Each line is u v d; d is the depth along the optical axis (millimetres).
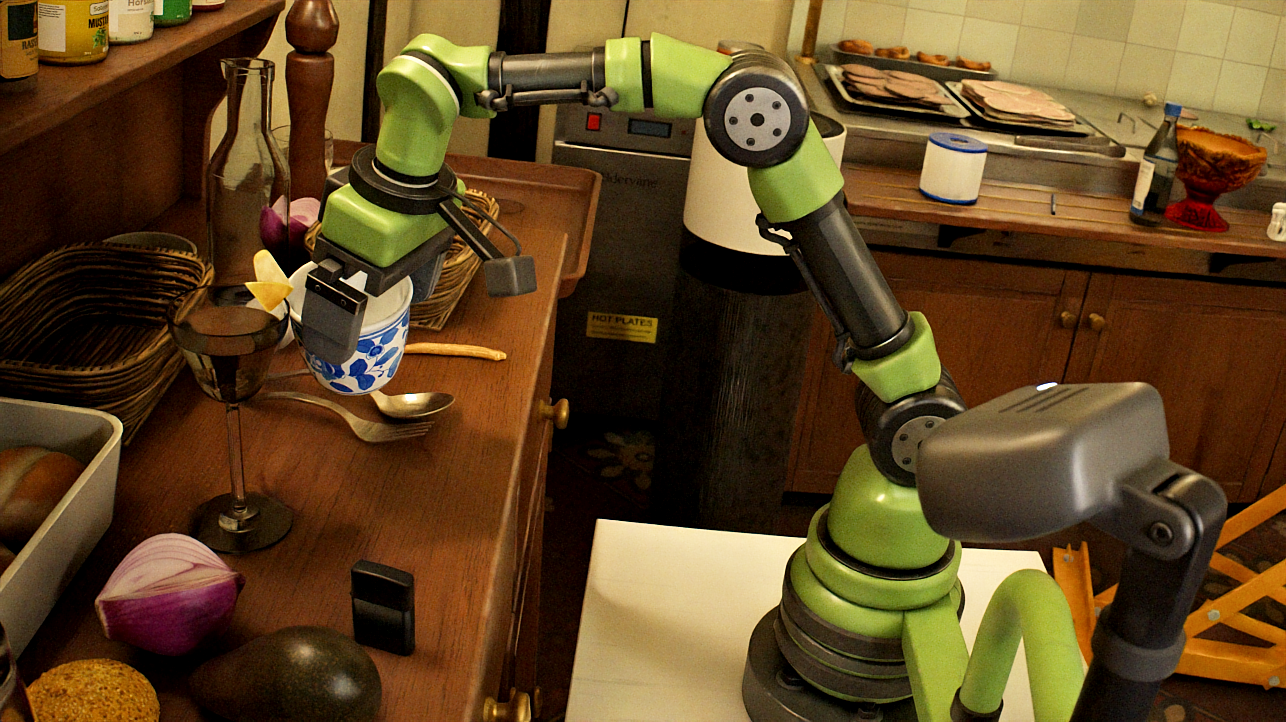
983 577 1037
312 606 600
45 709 436
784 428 1824
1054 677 455
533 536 1160
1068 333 2252
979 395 2259
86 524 568
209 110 1127
